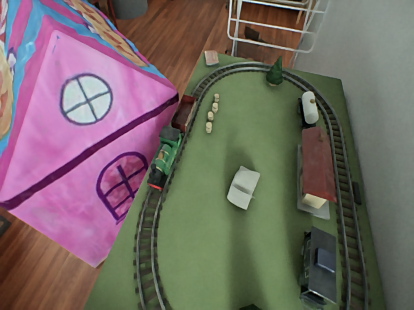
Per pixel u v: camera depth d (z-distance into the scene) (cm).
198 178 60.8
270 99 80.6
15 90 59.0
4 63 69.5
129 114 73.4
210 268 47.8
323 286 39.5
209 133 70.5
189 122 72.6
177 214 54.7
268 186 59.6
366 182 61.6
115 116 69.8
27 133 52.6
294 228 53.1
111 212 96.1
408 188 46.7
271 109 77.4
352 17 94.0
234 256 49.2
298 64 188.8
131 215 54.4
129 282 46.0
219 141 68.6
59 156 62.4
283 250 50.1
